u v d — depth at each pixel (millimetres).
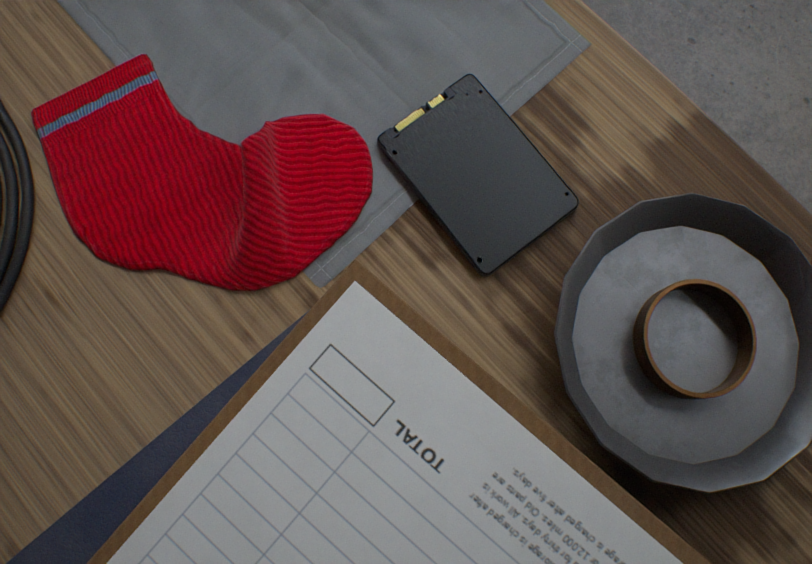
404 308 292
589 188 370
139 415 344
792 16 1538
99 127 376
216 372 349
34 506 334
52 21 397
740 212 338
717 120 1477
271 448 278
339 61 387
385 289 294
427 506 272
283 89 383
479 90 375
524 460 276
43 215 369
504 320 354
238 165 369
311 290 358
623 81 384
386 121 378
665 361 336
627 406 331
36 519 332
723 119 1477
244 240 342
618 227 338
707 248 349
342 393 283
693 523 330
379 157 374
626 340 339
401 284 358
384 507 272
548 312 355
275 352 288
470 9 394
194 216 363
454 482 274
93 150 373
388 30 391
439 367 285
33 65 390
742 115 1479
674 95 382
